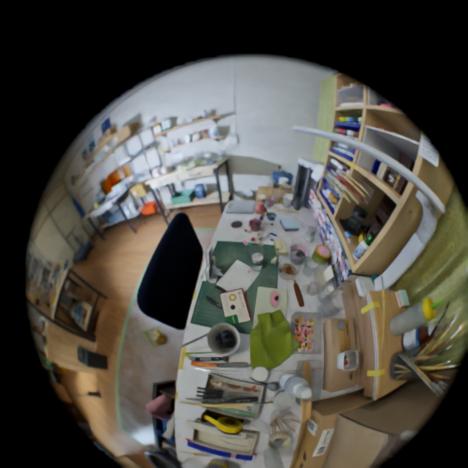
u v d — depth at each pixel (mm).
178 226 454
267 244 472
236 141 1020
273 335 316
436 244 127
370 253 233
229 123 821
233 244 474
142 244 1523
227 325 306
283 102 532
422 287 222
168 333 968
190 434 177
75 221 1271
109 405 452
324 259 402
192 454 132
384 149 124
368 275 300
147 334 948
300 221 548
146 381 733
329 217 425
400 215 131
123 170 969
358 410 122
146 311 307
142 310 303
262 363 284
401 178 114
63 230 895
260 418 217
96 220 1764
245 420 214
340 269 349
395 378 118
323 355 291
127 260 1392
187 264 528
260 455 148
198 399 222
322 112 480
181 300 479
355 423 86
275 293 369
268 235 487
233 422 190
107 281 1231
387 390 120
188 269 537
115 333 910
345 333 274
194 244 591
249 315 343
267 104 583
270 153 1148
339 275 353
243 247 466
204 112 613
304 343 296
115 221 1594
